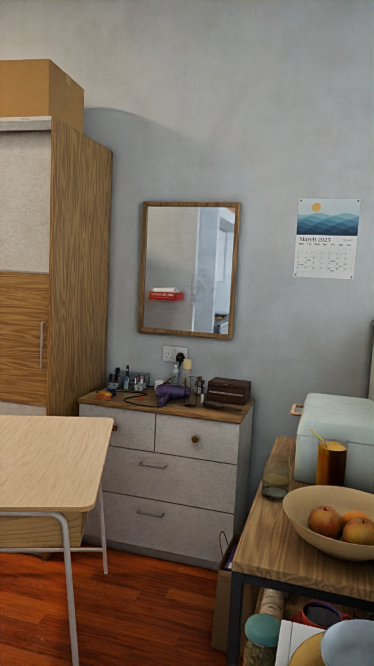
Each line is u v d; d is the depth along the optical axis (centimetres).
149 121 274.6
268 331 267.1
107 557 251.3
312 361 262.2
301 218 257.2
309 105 251.4
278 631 99.6
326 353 259.9
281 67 253.5
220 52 261.0
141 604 217.3
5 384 248.4
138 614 211.0
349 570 92.1
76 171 244.7
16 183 236.7
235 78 260.1
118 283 288.3
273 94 255.6
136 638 197.4
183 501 242.2
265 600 136.4
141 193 279.6
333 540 88.8
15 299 242.5
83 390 269.6
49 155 230.7
